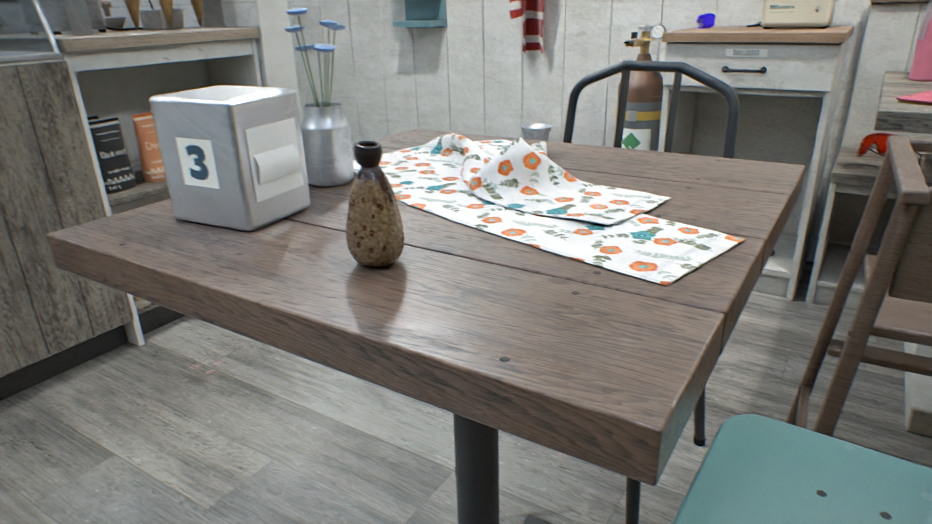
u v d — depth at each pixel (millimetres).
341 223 670
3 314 1602
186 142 640
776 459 740
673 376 383
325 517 1279
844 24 2132
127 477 1405
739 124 2390
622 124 1346
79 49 1635
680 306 469
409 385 432
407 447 1474
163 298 576
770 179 784
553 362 401
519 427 390
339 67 3397
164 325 2082
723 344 475
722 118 2415
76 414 1632
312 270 553
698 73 1218
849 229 2334
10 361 1636
